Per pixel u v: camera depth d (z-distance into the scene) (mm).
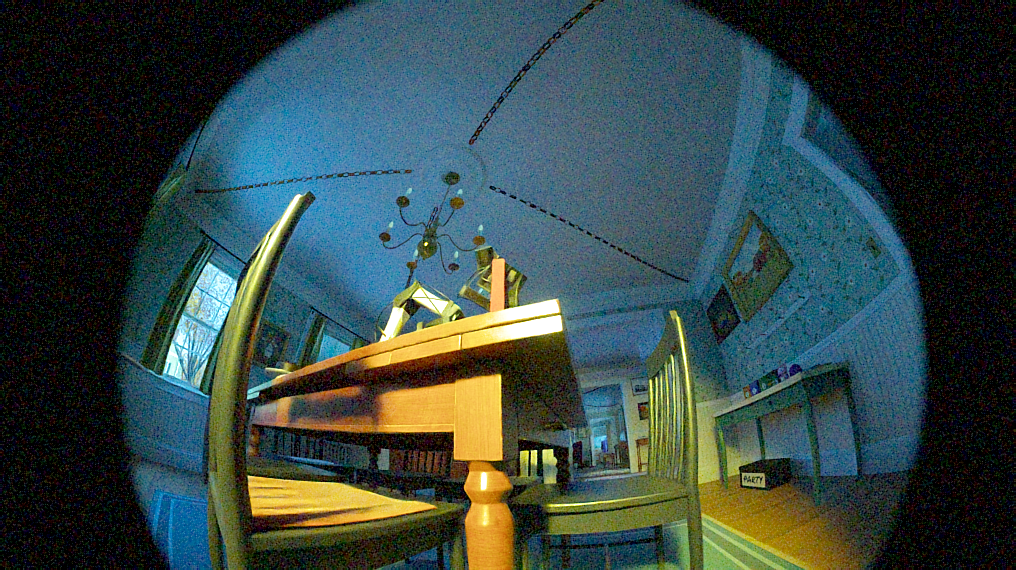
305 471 579
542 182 1733
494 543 260
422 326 687
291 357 2227
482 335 308
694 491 380
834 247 527
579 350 5133
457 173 1592
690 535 354
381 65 555
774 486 1061
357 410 404
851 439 536
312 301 2550
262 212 1254
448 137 1259
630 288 3145
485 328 314
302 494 282
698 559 321
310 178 1071
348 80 564
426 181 1607
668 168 1427
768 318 1450
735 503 1131
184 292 700
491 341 301
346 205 1626
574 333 3344
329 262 2254
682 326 509
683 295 2935
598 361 5753
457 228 2183
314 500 270
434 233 1284
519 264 2758
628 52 551
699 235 2093
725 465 1646
